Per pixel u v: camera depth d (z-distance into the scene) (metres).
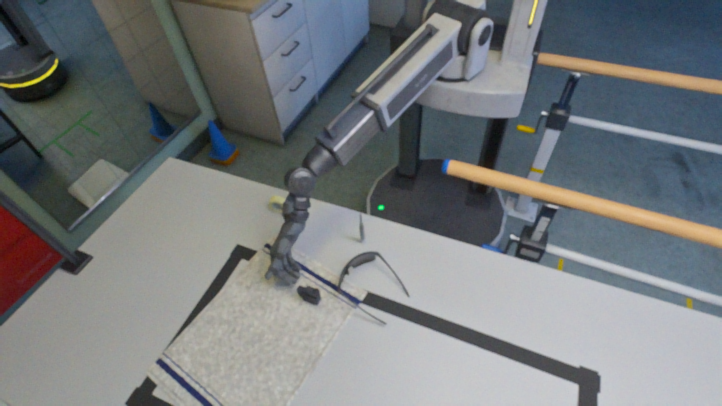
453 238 1.624
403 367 0.851
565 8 3.344
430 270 0.998
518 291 0.947
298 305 0.954
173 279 1.027
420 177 1.855
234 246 1.083
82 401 0.847
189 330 0.930
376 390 0.824
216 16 1.899
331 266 1.023
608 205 0.960
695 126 2.321
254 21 1.846
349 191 2.159
